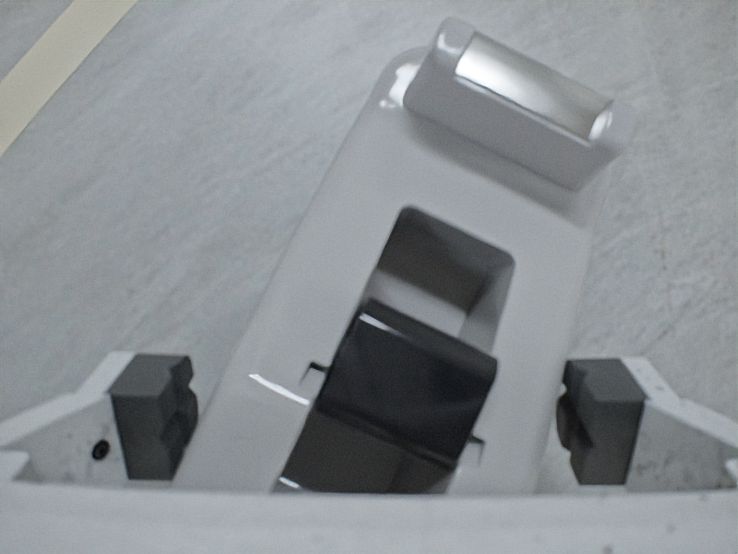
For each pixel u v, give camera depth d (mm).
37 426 81
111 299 139
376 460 129
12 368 135
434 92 112
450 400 89
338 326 96
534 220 118
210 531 53
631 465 95
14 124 140
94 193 141
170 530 53
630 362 102
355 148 115
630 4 159
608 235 152
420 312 133
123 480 97
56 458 84
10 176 139
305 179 146
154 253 141
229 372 91
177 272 141
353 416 88
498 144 119
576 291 113
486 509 57
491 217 116
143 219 141
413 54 124
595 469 96
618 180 153
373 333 89
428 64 105
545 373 102
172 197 142
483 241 114
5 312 136
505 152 121
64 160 141
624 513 56
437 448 89
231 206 143
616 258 151
